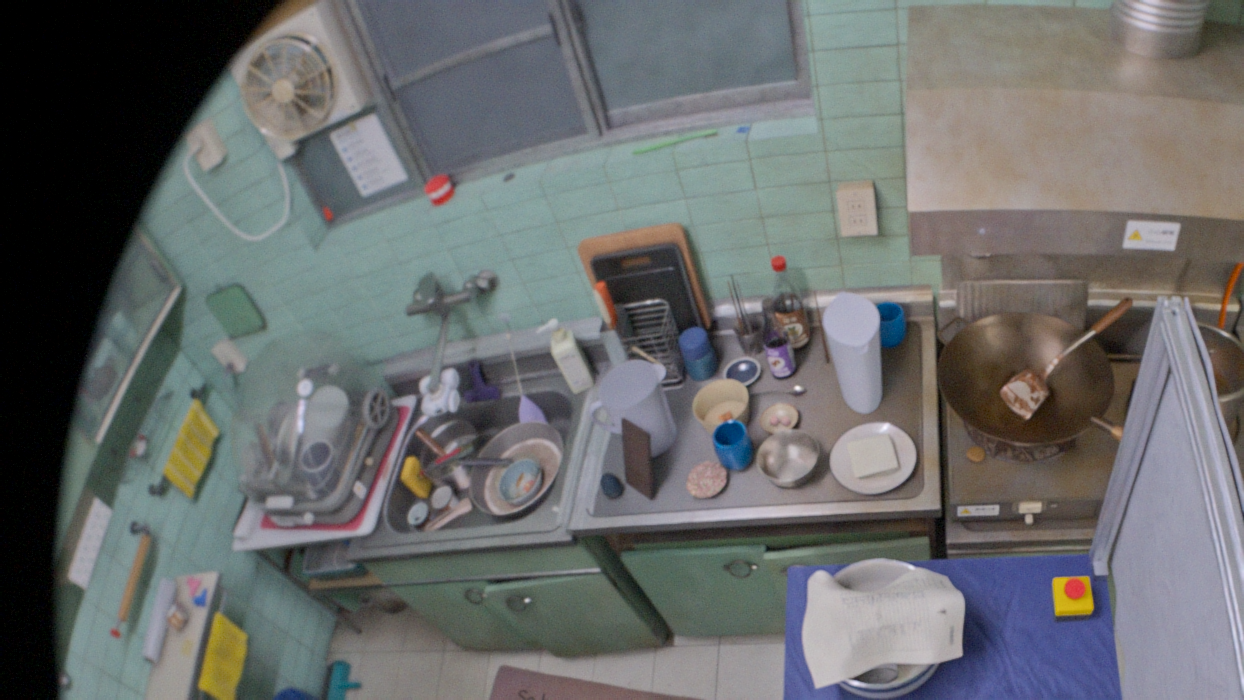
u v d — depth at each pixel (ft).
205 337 4.749
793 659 5.015
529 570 5.896
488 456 6.034
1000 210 3.328
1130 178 3.296
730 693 7.551
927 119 3.217
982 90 3.189
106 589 3.942
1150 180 3.299
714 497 5.408
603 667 7.648
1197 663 3.478
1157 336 3.332
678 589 6.553
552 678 7.575
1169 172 3.291
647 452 5.080
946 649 4.604
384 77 3.476
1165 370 3.539
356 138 3.899
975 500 5.499
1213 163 3.280
